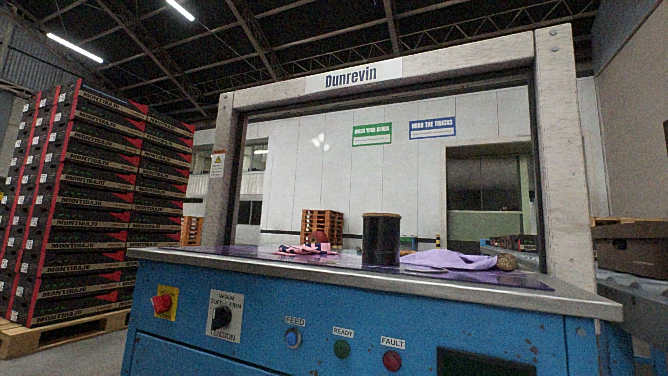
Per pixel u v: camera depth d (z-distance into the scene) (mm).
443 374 384
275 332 503
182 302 604
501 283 398
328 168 10793
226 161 979
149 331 629
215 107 13991
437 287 392
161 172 2659
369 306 444
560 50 622
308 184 11030
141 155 2498
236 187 1020
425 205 9117
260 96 960
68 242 2021
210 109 14262
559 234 567
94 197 2172
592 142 7632
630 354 550
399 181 9595
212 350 551
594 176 7489
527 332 359
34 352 1814
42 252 1939
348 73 831
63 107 2165
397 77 765
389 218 574
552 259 565
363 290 452
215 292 572
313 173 11024
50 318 1922
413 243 8478
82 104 2116
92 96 2175
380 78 785
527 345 357
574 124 588
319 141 11165
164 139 2694
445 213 8809
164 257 621
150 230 2554
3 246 2185
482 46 691
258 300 528
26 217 2106
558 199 577
